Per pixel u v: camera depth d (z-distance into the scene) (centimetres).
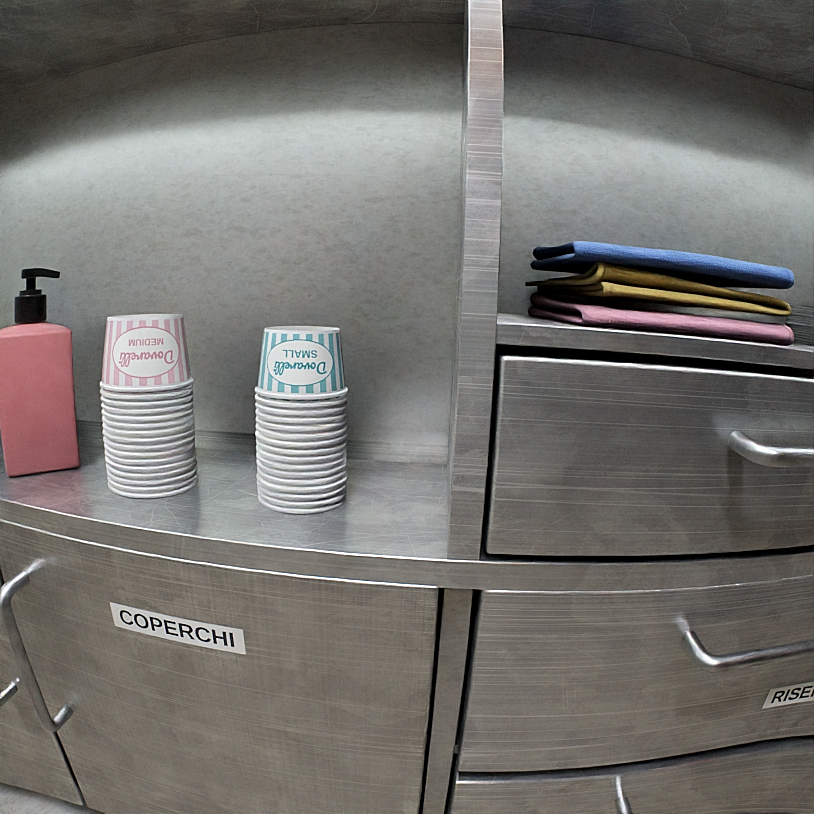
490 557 33.7
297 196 48.6
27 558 36.3
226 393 52.5
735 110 43.2
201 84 47.0
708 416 30.3
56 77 47.1
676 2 32.8
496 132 28.5
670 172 45.4
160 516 36.9
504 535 32.5
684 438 30.6
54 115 48.3
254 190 48.8
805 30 32.4
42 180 49.9
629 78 43.9
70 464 44.3
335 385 39.2
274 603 34.7
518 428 31.3
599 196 46.5
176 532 34.6
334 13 42.5
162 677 37.0
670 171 45.3
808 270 45.5
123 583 35.6
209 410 53.0
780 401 29.7
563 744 35.4
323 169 48.0
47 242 51.2
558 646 33.7
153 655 36.7
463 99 39.3
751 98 42.6
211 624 35.4
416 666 34.8
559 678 34.2
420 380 50.8
